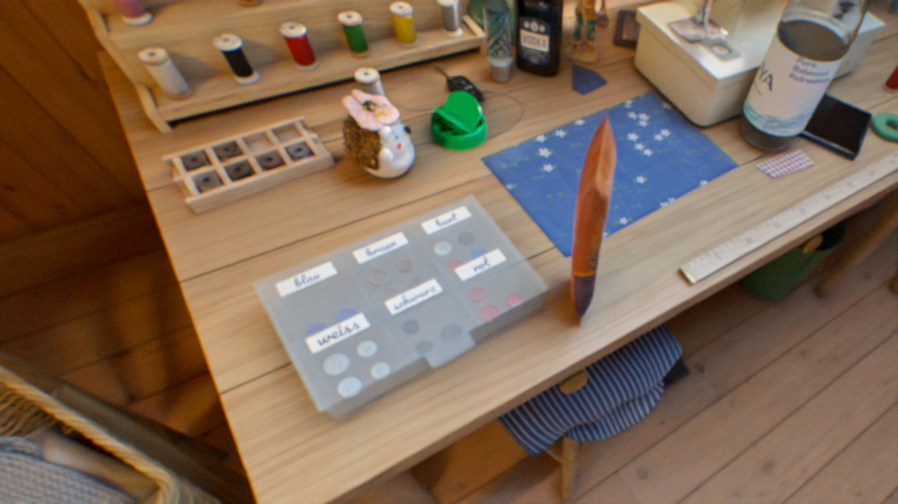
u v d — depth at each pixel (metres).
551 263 0.499
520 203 0.533
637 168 0.591
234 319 0.418
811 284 1.535
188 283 0.429
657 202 0.567
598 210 0.330
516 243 0.506
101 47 1.040
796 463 1.218
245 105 0.551
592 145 0.341
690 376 1.301
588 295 0.426
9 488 0.485
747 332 1.403
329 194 0.503
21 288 1.157
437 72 0.631
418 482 0.633
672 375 1.267
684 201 0.575
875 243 1.267
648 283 0.505
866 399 1.345
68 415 0.487
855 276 1.581
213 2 0.527
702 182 0.596
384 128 0.467
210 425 1.063
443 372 0.422
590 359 0.465
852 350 1.425
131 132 0.507
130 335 1.138
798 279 1.386
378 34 0.611
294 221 0.479
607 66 0.695
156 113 0.495
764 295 1.460
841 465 1.233
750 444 1.226
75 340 1.114
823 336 1.436
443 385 0.415
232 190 0.472
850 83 0.769
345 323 0.389
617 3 0.790
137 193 1.298
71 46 1.012
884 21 0.900
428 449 0.396
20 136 1.074
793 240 0.573
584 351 0.452
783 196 0.606
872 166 0.652
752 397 1.296
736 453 1.208
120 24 0.487
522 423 0.722
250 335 0.413
